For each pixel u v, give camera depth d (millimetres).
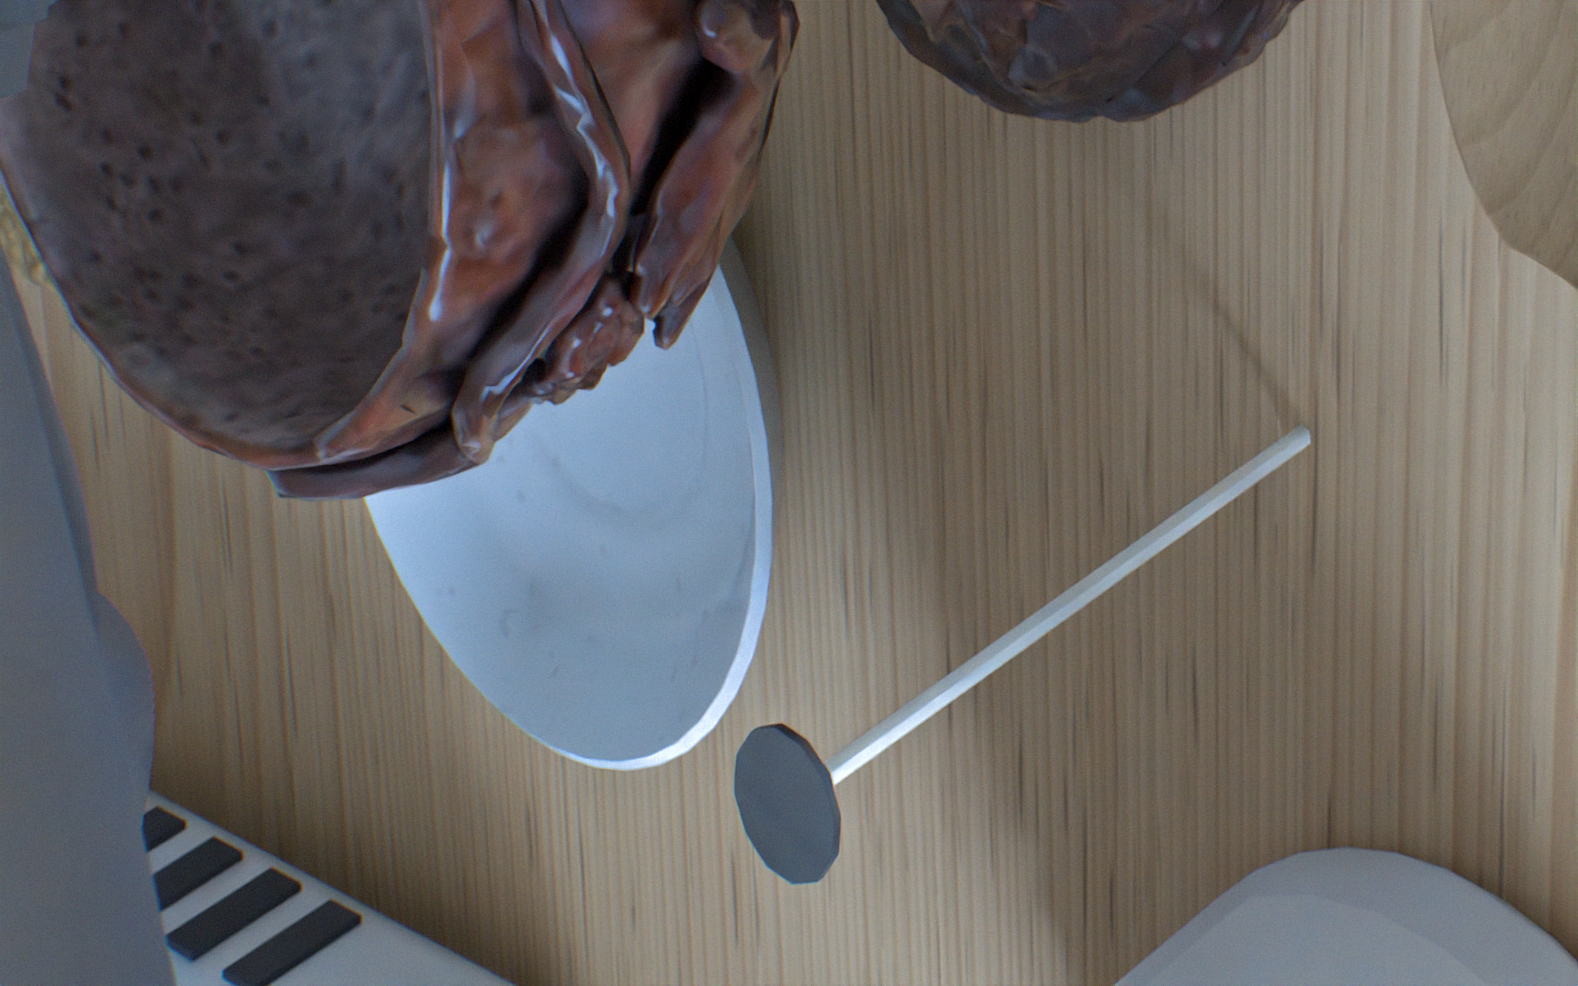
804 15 545
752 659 585
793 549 574
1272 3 482
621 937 620
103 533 678
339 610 643
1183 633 532
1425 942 495
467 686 628
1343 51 490
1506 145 469
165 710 680
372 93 442
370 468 411
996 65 496
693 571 575
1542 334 483
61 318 669
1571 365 482
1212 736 533
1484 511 495
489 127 377
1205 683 531
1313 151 497
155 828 650
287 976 618
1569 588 490
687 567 575
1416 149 487
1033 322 534
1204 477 522
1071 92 500
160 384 414
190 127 437
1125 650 539
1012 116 527
